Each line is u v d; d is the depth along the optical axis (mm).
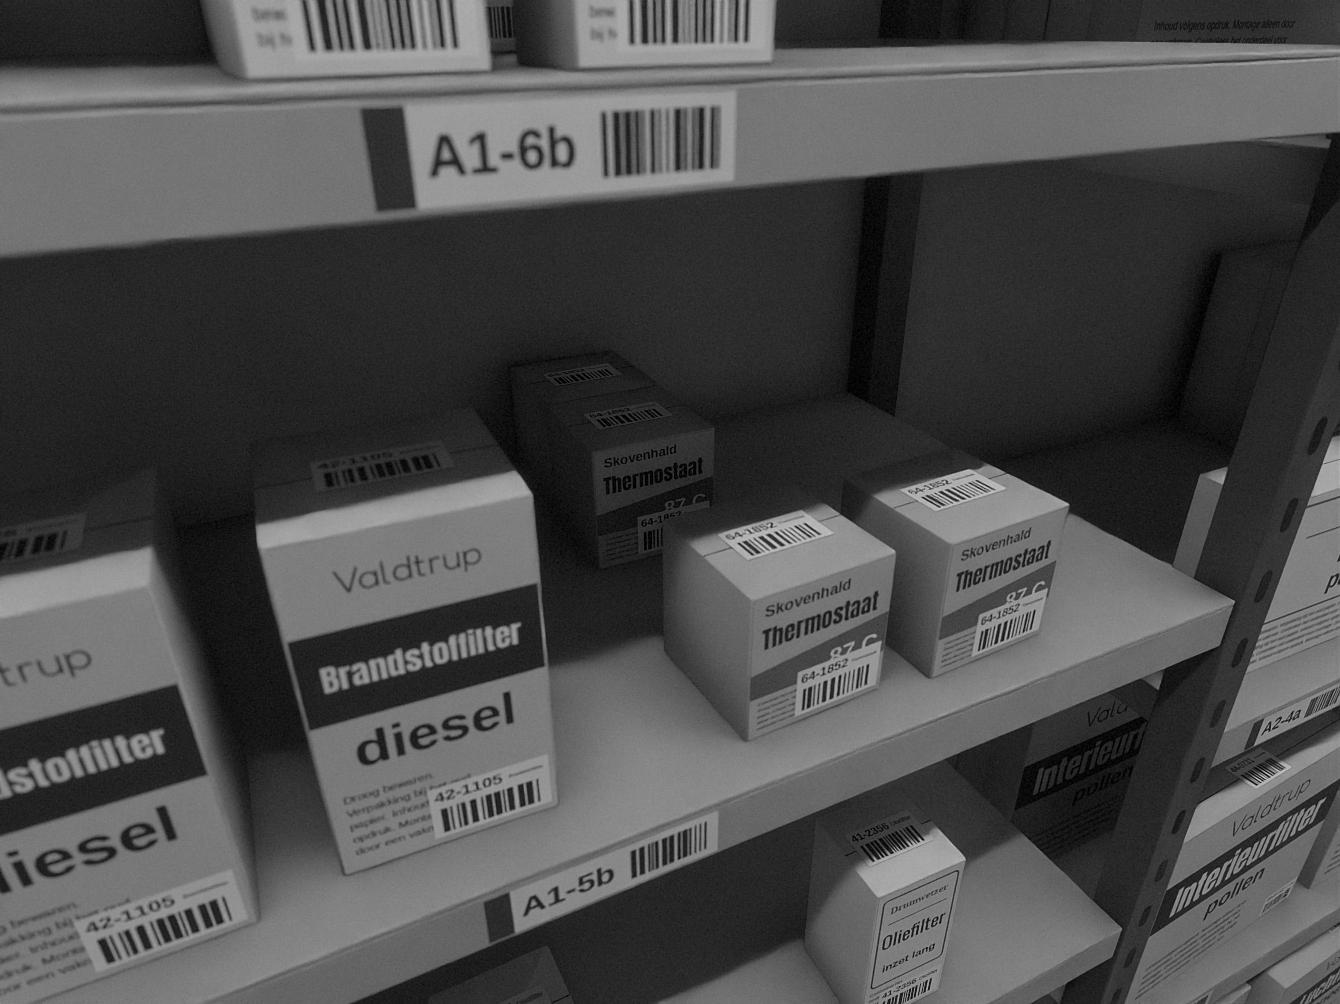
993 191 835
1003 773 887
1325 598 670
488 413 708
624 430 570
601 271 699
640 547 588
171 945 342
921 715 458
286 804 410
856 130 295
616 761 432
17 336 551
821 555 434
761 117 278
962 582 459
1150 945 774
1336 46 413
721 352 779
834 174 298
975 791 807
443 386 682
